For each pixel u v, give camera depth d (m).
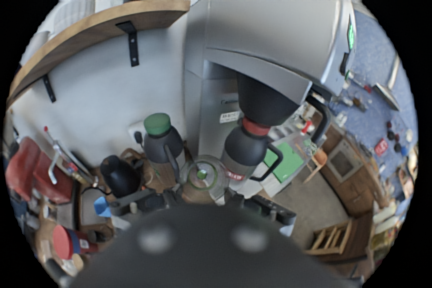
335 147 1.241
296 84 0.075
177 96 0.449
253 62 0.107
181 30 0.258
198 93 0.276
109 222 0.287
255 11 0.065
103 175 0.278
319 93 0.159
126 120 0.402
